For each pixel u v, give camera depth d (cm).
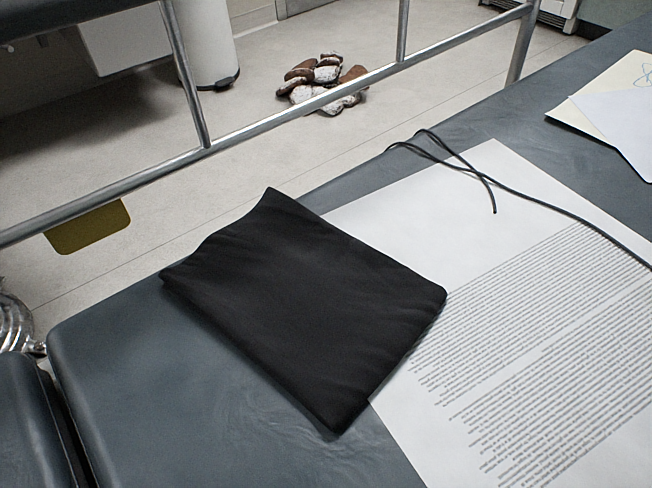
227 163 188.1
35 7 38.3
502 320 47.9
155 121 211.2
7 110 219.7
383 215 59.0
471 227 56.8
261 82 230.3
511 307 48.9
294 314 48.4
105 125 210.8
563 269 51.9
